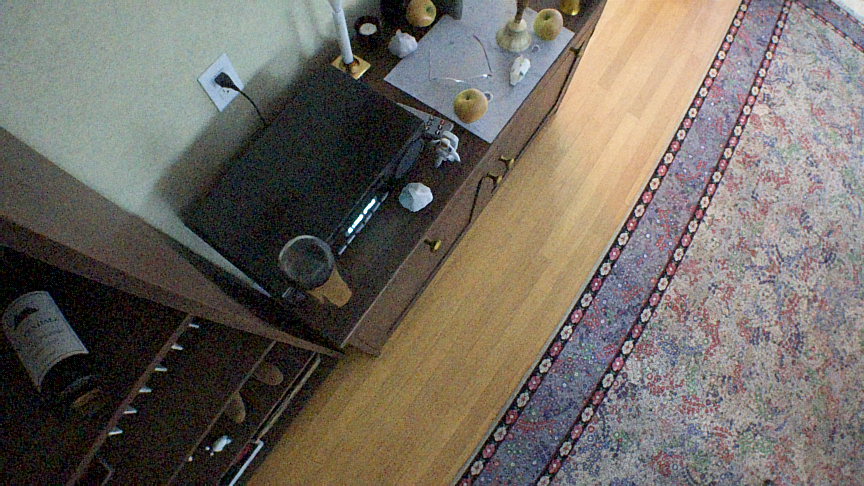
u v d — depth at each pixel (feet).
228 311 2.087
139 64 2.207
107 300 1.782
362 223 3.063
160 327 1.761
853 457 5.065
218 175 3.406
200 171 3.190
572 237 5.892
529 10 3.759
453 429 5.186
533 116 4.904
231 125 3.202
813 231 6.012
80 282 1.798
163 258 2.067
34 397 1.642
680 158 6.261
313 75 3.722
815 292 5.747
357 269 3.094
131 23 2.013
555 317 5.594
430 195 3.147
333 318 2.995
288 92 3.568
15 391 1.641
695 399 5.314
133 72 2.203
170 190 3.013
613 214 5.999
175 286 1.673
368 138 2.896
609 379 5.372
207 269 3.111
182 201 3.195
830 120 6.604
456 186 3.283
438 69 3.551
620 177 6.156
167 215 3.128
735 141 6.384
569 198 6.044
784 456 5.094
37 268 1.806
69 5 1.665
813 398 5.314
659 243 5.885
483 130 3.407
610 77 6.624
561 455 5.108
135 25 2.041
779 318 5.630
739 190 6.154
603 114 6.432
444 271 5.720
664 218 5.989
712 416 5.254
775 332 5.574
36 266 1.809
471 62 3.579
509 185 6.070
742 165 6.273
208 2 2.360
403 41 3.444
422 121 2.941
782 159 6.333
